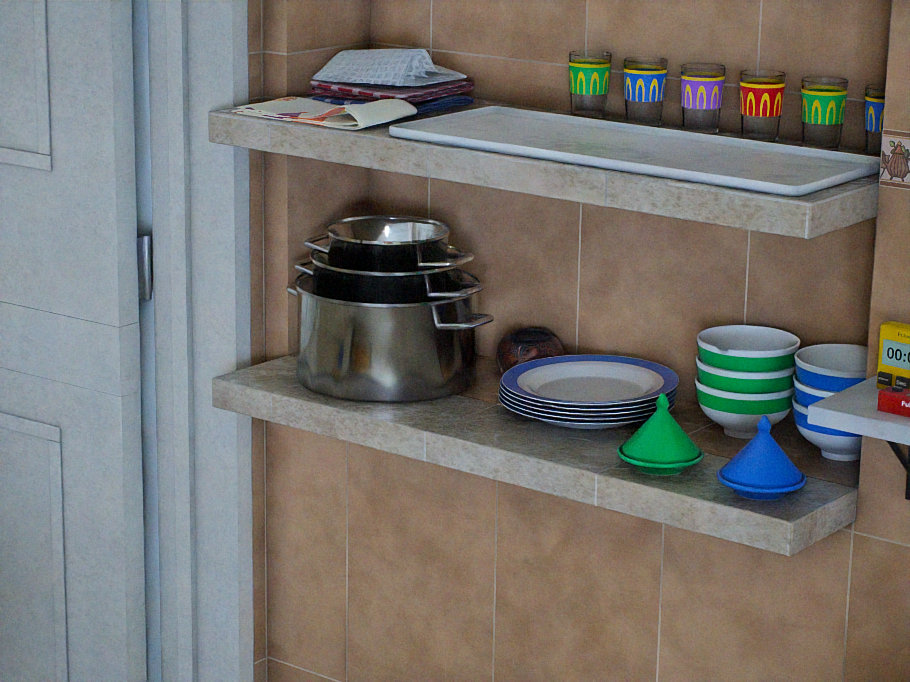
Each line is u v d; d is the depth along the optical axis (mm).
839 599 2523
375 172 3048
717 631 2637
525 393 2673
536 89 2852
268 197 2949
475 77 2909
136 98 3066
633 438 2521
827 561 2523
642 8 2729
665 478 2500
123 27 2921
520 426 2684
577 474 2530
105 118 2943
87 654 3185
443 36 2928
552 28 2818
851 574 2507
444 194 2981
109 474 3080
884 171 2380
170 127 2934
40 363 3117
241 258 2936
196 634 3117
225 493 3026
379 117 2671
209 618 3097
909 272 2386
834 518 2443
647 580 2686
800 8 2595
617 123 2668
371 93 2763
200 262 2967
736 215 2331
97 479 3097
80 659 3196
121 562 3103
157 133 2968
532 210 2895
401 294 2753
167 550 3122
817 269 2650
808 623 2556
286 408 2796
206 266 2961
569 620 2774
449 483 2852
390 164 2610
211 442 3023
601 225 2832
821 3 2577
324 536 3010
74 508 3137
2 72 3041
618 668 2741
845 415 2275
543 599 2794
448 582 2887
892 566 2472
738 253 2714
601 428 2672
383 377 2758
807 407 2546
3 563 3253
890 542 2467
